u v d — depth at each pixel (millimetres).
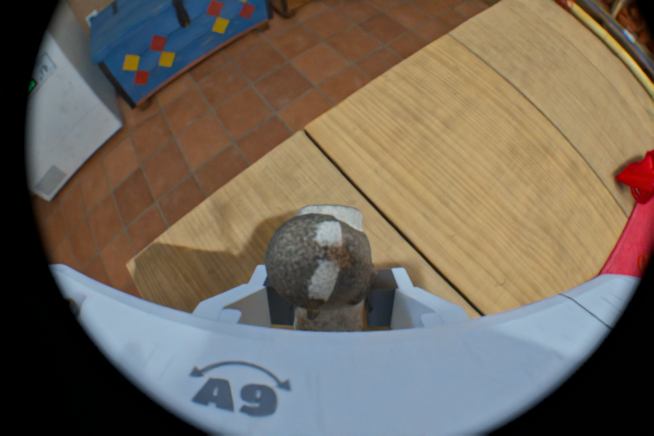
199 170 1089
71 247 841
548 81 292
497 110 265
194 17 1089
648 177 175
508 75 290
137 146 1125
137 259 182
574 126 263
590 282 57
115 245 895
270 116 1222
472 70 289
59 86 696
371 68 1366
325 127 248
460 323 55
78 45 839
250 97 1265
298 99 1266
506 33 329
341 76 1334
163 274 180
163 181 1055
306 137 243
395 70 282
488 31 326
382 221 212
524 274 189
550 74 299
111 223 939
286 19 1534
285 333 52
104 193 1000
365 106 260
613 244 194
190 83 1304
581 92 291
